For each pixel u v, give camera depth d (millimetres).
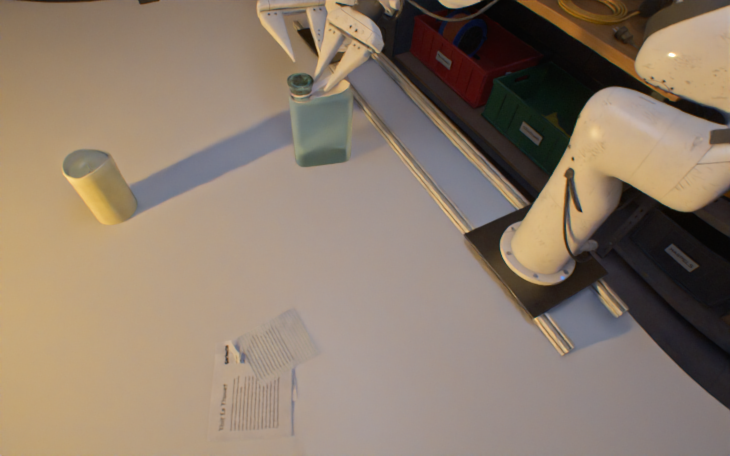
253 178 780
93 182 611
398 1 606
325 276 659
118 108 883
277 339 591
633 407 559
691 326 1621
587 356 603
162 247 675
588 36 1220
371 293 646
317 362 576
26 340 566
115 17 1127
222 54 1029
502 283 671
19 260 643
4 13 1076
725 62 388
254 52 1042
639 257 1671
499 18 2332
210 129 856
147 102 900
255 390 547
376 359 583
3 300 601
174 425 514
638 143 420
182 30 1095
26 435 500
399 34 2210
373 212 747
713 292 1489
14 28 1044
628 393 571
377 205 757
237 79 967
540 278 639
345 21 645
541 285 643
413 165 798
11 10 1089
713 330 1486
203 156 807
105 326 587
